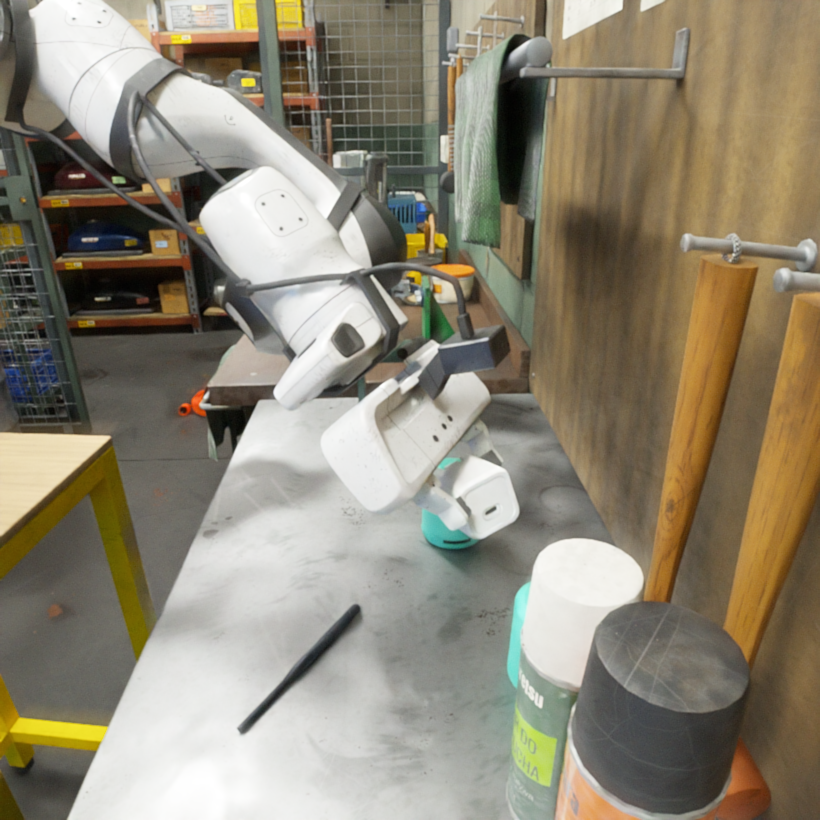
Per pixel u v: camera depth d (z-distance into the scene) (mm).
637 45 522
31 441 939
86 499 2306
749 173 365
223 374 1099
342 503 732
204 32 3470
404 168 2393
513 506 492
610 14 580
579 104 691
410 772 420
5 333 2616
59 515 830
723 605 410
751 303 369
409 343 549
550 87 811
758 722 368
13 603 1784
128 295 4187
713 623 235
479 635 537
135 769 421
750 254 312
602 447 651
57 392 3003
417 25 3926
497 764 424
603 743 223
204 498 2309
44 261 2440
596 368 664
